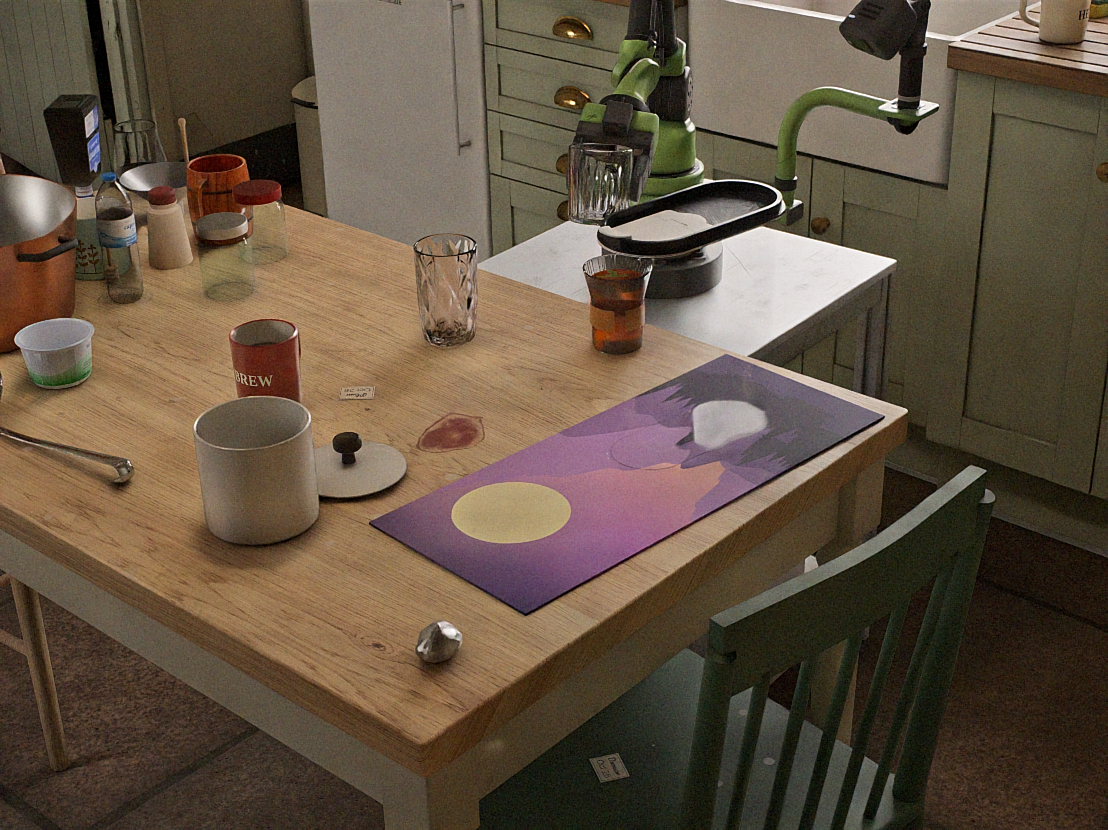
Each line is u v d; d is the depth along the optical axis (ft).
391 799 5.104
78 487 6.114
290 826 8.227
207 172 8.247
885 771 5.824
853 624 4.963
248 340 6.642
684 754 6.295
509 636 5.228
